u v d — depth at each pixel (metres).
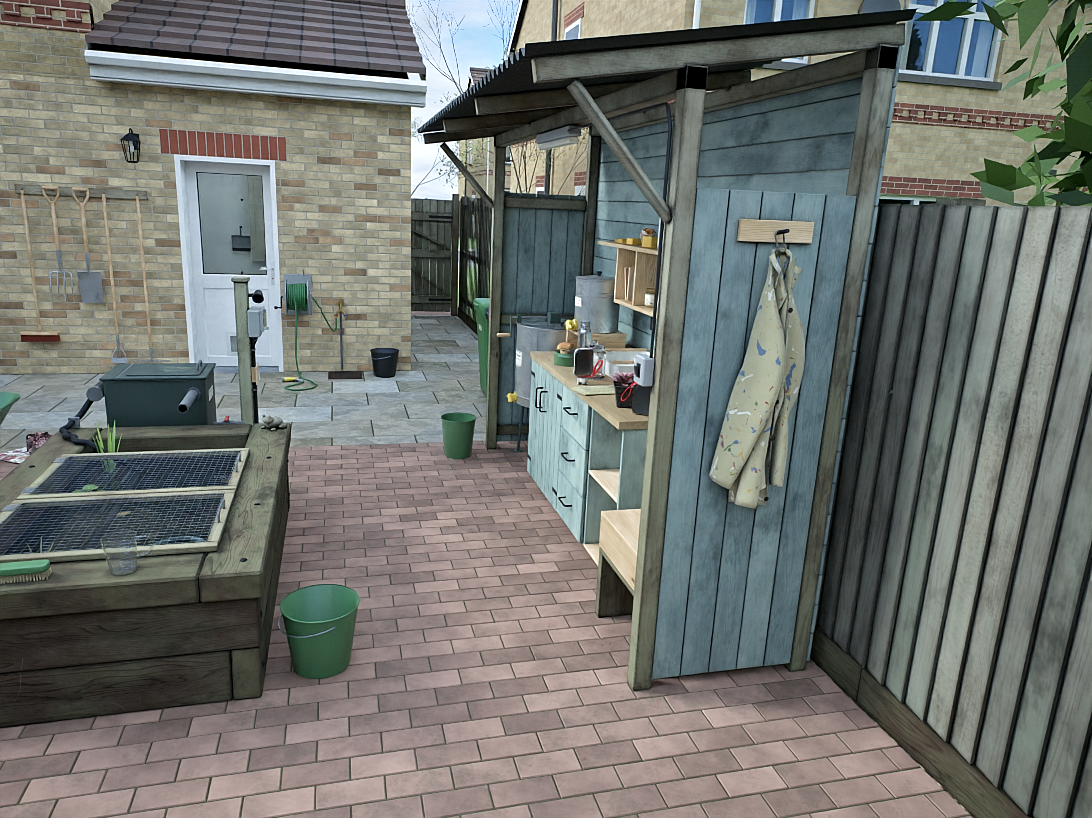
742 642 2.954
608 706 2.785
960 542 2.393
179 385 4.174
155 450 3.989
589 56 2.265
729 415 2.619
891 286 2.658
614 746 2.581
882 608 2.735
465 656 3.048
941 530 2.462
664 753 2.559
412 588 3.561
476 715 2.704
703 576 2.829
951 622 2.431
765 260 2.567
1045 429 2.102
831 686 2.969
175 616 2.591
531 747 2.557
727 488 2.660
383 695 2.790
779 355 2.510
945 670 2.458
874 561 2.763
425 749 2.526
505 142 4.794
